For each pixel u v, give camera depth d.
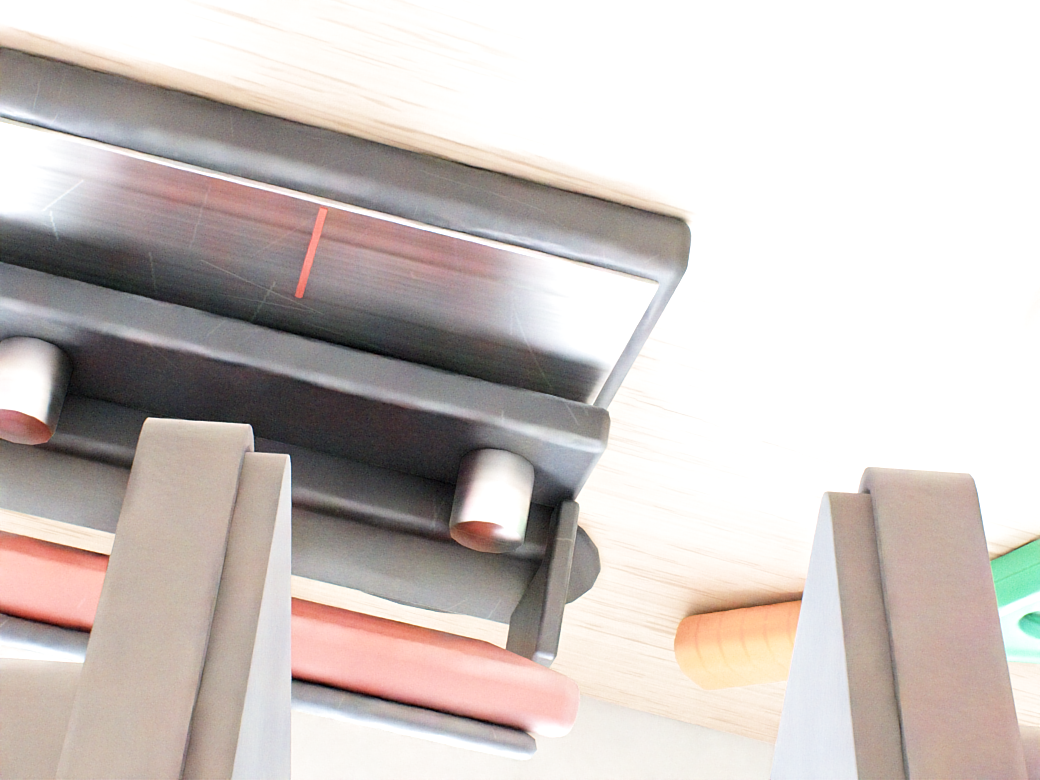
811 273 0.393
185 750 0.101
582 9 0.341
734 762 0.593
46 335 0.396
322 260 0.389
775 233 0.384
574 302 0.388
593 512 0.482
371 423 0.406
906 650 0.108
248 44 0.361
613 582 0.510
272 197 0.374
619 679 0.557
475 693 0.340
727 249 0.390
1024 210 0.368
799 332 0.409
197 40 0.362
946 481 0.117
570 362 0.405
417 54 0.356
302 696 0.335
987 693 0.106
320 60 0.361
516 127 0.369
